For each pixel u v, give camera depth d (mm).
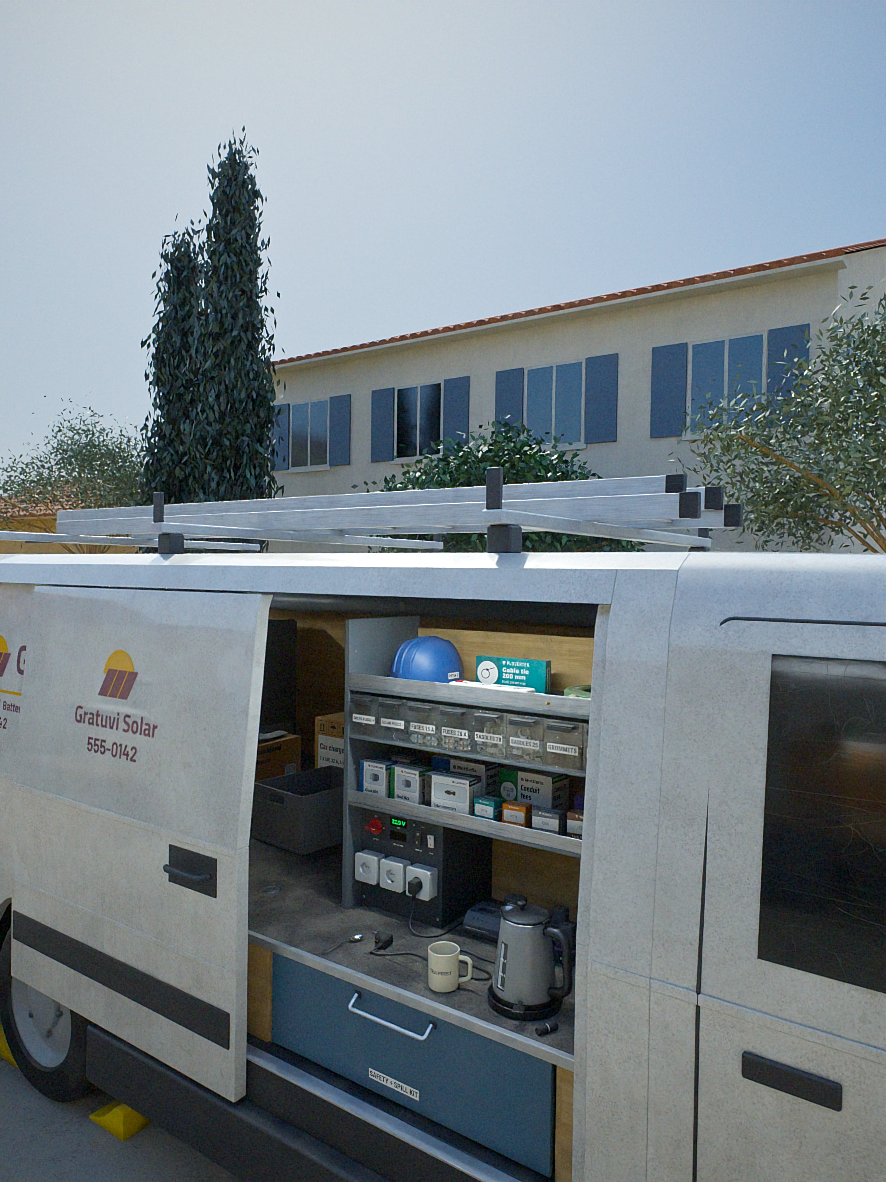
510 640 2581
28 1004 3063
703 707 1524
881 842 1336
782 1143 1403
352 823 2540
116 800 2525
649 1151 1540
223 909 2235
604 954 1590
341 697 4526
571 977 1904
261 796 3151
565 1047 1808
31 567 2989
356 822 2555
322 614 4540
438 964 2031
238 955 2216
